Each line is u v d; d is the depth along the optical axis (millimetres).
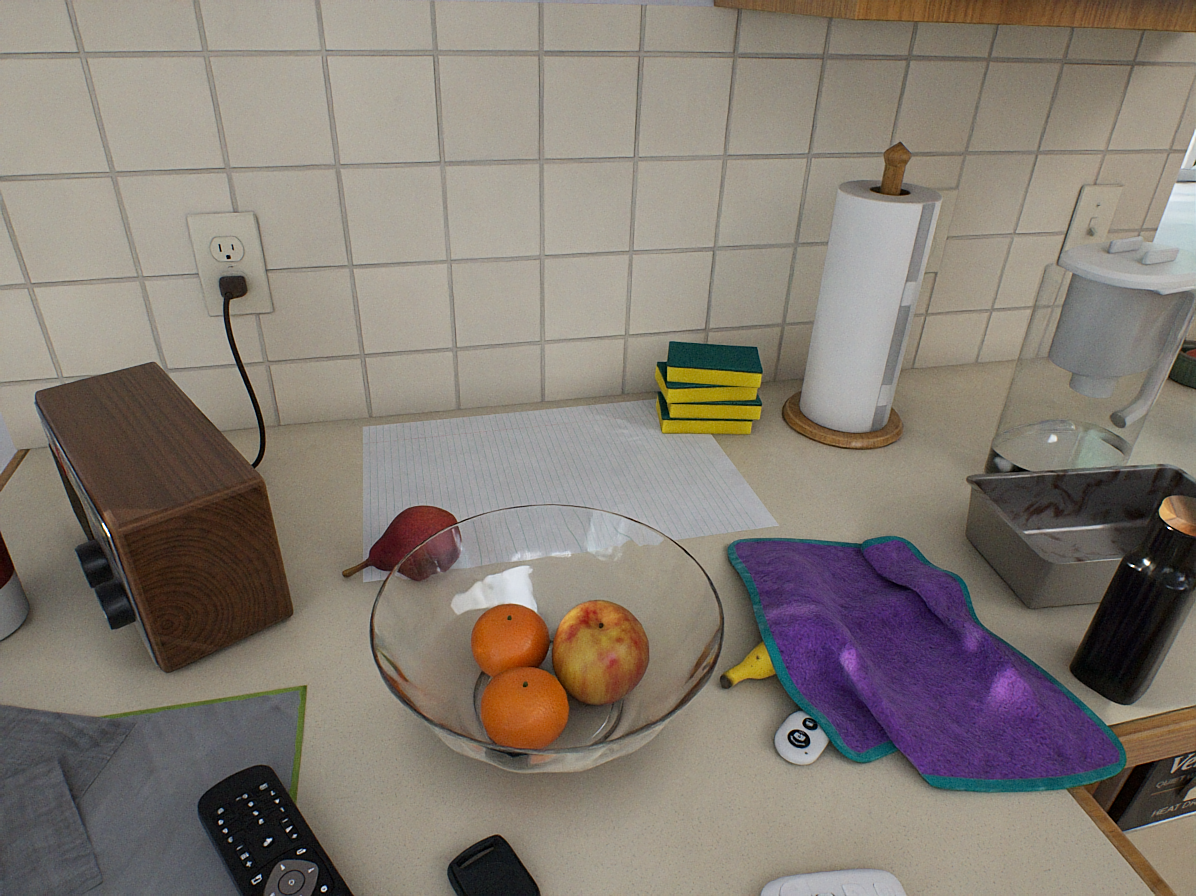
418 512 703
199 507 575
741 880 490
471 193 883
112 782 536
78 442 638
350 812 524
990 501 742
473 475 883
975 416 1034
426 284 923
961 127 982
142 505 566
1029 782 550
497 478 879
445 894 478
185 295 864
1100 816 532
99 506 567
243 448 921
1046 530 813
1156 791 685
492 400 1020
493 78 828
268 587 644
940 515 837
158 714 587
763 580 697
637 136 894
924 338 1135
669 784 549
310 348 928
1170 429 1016
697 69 872
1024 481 786
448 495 848
